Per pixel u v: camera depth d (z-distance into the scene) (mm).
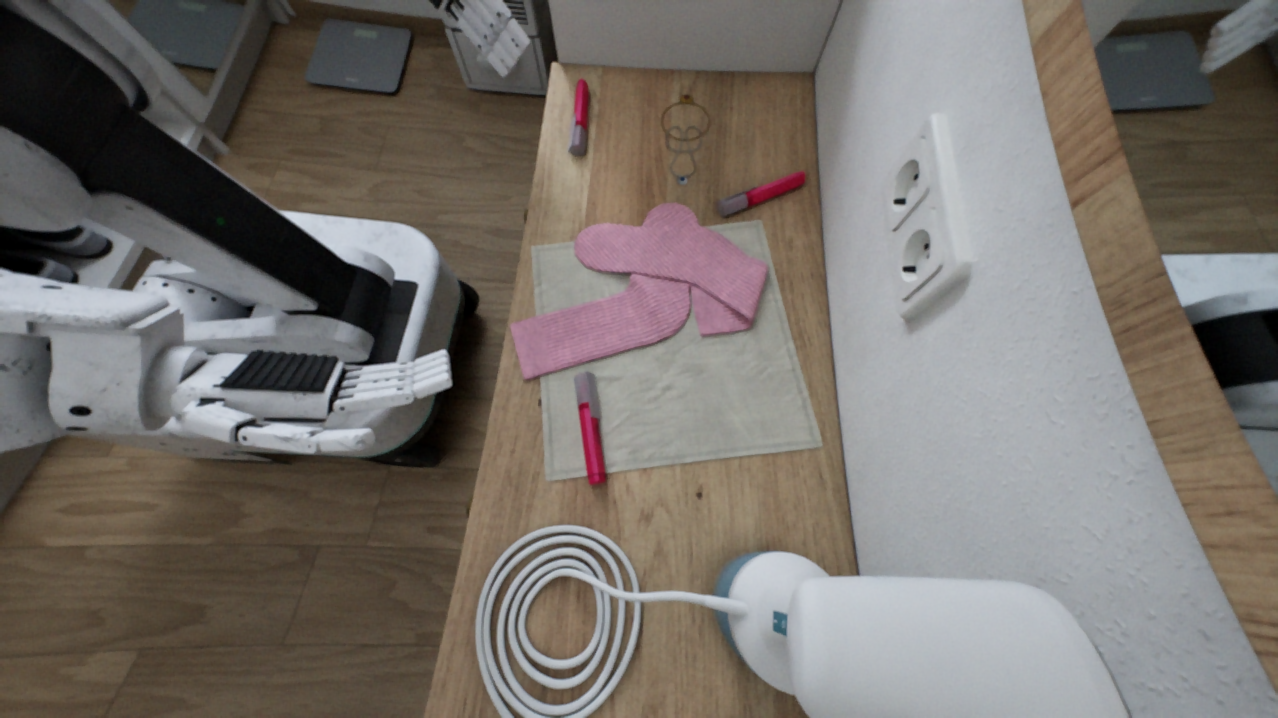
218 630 1159
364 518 1238
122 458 1304
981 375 335
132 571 1209
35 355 341
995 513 319
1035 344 296
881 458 455
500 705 445
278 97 1763
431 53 1856
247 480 1277
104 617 1178
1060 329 282
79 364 340
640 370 568
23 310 324
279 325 889
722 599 381
